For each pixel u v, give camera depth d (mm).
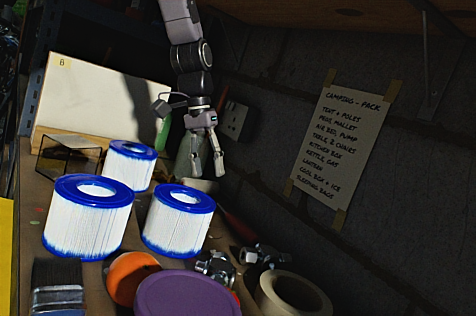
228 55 961
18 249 419
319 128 643
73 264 401
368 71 579
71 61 728
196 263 472
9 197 838
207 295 324
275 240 693
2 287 500
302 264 627
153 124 875
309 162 649
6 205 712
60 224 424
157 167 923
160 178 823
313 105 668
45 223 490
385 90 547
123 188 493
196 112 581
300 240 640
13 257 439
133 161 681
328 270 579
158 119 878
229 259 512
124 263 383
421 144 487
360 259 535
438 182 461
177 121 1164
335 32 653
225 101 867
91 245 435
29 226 470
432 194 465
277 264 557
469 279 415
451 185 447
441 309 434
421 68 505
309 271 611
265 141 769
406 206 490
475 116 438
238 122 805
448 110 465
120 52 1898
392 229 502
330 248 583
